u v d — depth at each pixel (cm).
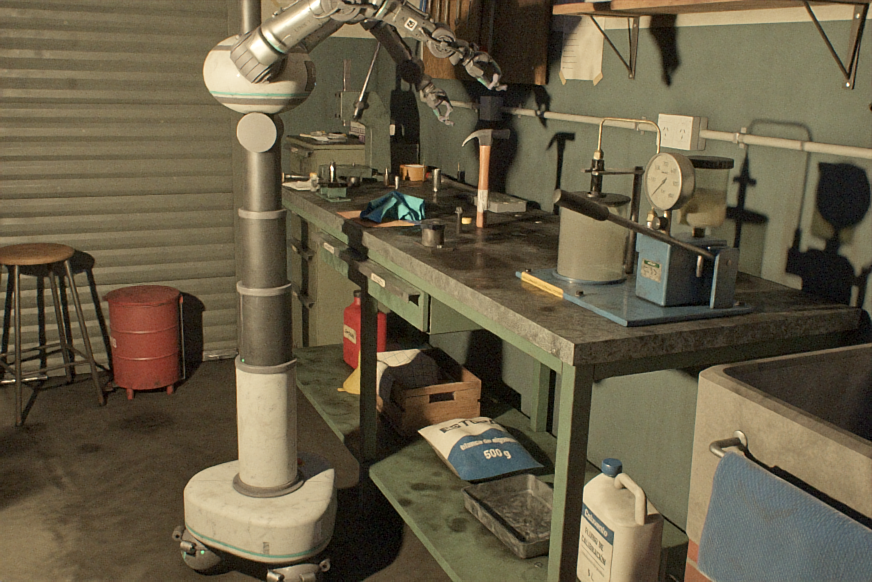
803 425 120.1
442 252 209.6
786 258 187.9
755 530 118.8
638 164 231.9
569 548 156.5
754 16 190.7
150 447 305.7
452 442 250.9
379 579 231.8
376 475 247.0
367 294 242.7
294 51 194.7
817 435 117.9
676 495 228.3
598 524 188.4
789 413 122.9
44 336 364.6
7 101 340.0
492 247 217.2
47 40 340.2
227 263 390.2
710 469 138.5
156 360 344.4
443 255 206.3
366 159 337.0
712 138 203.1
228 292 393.1
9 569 231.0
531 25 268.5
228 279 391.4
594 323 154.8
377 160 334.2
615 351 146.9
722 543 124.8
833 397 150.8
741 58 195.2
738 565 122.5
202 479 228.3
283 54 179.7
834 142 174.1
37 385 359.3
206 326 392.8
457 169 333.1
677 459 226.8
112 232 366.9
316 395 304.6
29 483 277.4
